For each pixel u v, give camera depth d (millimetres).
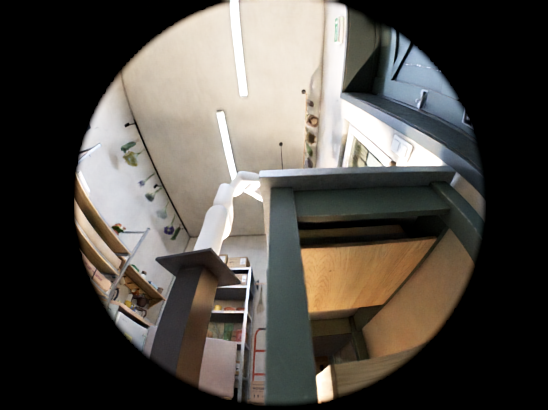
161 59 1896
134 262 2270
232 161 2761
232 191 957
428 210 433
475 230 347
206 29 1743
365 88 1439
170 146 2631
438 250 596
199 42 1828
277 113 2395
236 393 1716
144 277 2218
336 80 1613
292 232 376
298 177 495
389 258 565
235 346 1300
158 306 2648
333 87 1723
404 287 794
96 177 1731
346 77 1388
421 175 496
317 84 2175
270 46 1903
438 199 462
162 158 2749
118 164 2075
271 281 294
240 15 1674
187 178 2999
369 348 1112
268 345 221
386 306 945
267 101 2296
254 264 3369
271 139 2620
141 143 2507
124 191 2179
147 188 2646
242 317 2390
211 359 1155
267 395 173
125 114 2143
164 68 1969
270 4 1607
